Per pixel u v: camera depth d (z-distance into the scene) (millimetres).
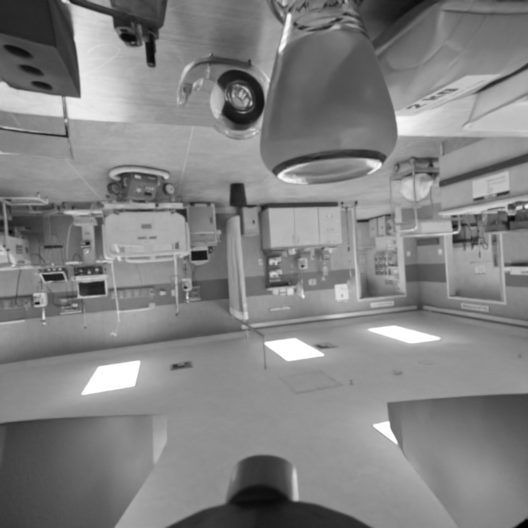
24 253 5523
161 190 5033
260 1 294
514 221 5590
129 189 3858
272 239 6625
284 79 222
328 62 210
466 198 3385
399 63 288
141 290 6466
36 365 5968
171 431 3273
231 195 4833
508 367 4476
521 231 5954
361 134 208
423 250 8066
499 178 3064
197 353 5996
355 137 207
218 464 2694
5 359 5908
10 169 3714
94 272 5644
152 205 4328
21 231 5982
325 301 7574
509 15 296
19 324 5961
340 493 2295
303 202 6881
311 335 6776
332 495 2280
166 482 2530
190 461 2762
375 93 212
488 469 86
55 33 261
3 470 75
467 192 3371
